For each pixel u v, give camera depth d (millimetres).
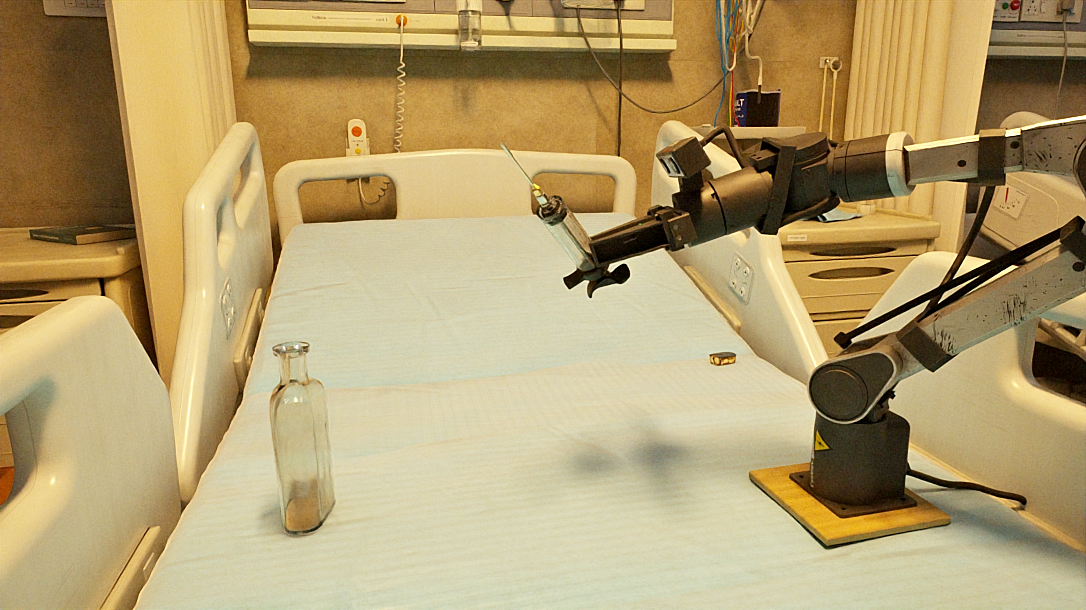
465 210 1841
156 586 617
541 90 1980
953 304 620
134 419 733
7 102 1703
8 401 502
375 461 838
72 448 595
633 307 1357
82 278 1368
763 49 2099
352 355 1162
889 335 699
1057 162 547
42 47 1694
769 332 1279
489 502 739
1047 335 1984
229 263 1197
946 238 1857
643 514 716
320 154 1888
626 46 1906
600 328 1279
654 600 589
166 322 1456
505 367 1150
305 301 1315
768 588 601
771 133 1895
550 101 1993
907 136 635
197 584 613
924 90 1867
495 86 1950
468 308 1321
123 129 1288
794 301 1231
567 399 1025
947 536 672
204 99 1477
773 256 1285
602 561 636
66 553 572
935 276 878
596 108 2027
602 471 805
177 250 1447
